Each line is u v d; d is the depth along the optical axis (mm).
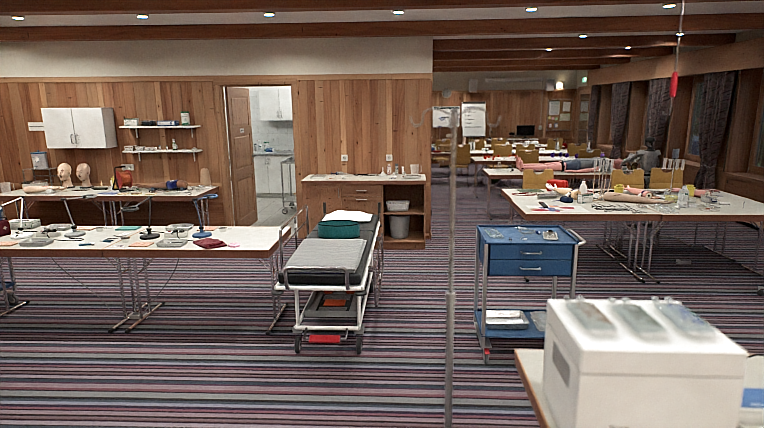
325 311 3823
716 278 5270
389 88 6498
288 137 10350
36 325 4298
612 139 11830
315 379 3401
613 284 5119
